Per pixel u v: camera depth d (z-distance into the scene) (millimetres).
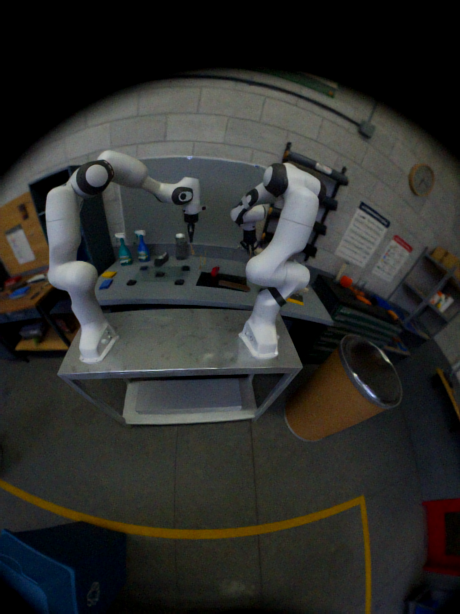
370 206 768
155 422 1207
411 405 1829
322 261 1300
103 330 569
